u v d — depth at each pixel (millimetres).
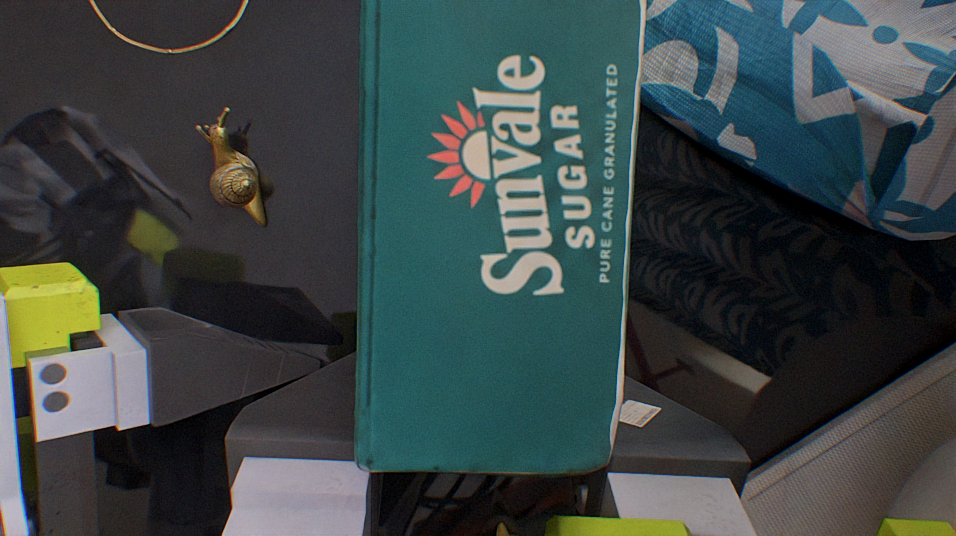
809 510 279
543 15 96
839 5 253
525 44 96
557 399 101
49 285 197
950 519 228
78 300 200
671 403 152
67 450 201
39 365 188
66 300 198
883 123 243
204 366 211
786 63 246
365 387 101
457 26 96
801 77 245
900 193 241
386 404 100
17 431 219
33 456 201
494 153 97
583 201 98
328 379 153
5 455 191
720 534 118
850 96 237
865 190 243
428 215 98
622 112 98
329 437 127
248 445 125
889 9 254
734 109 260
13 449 192
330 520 120
